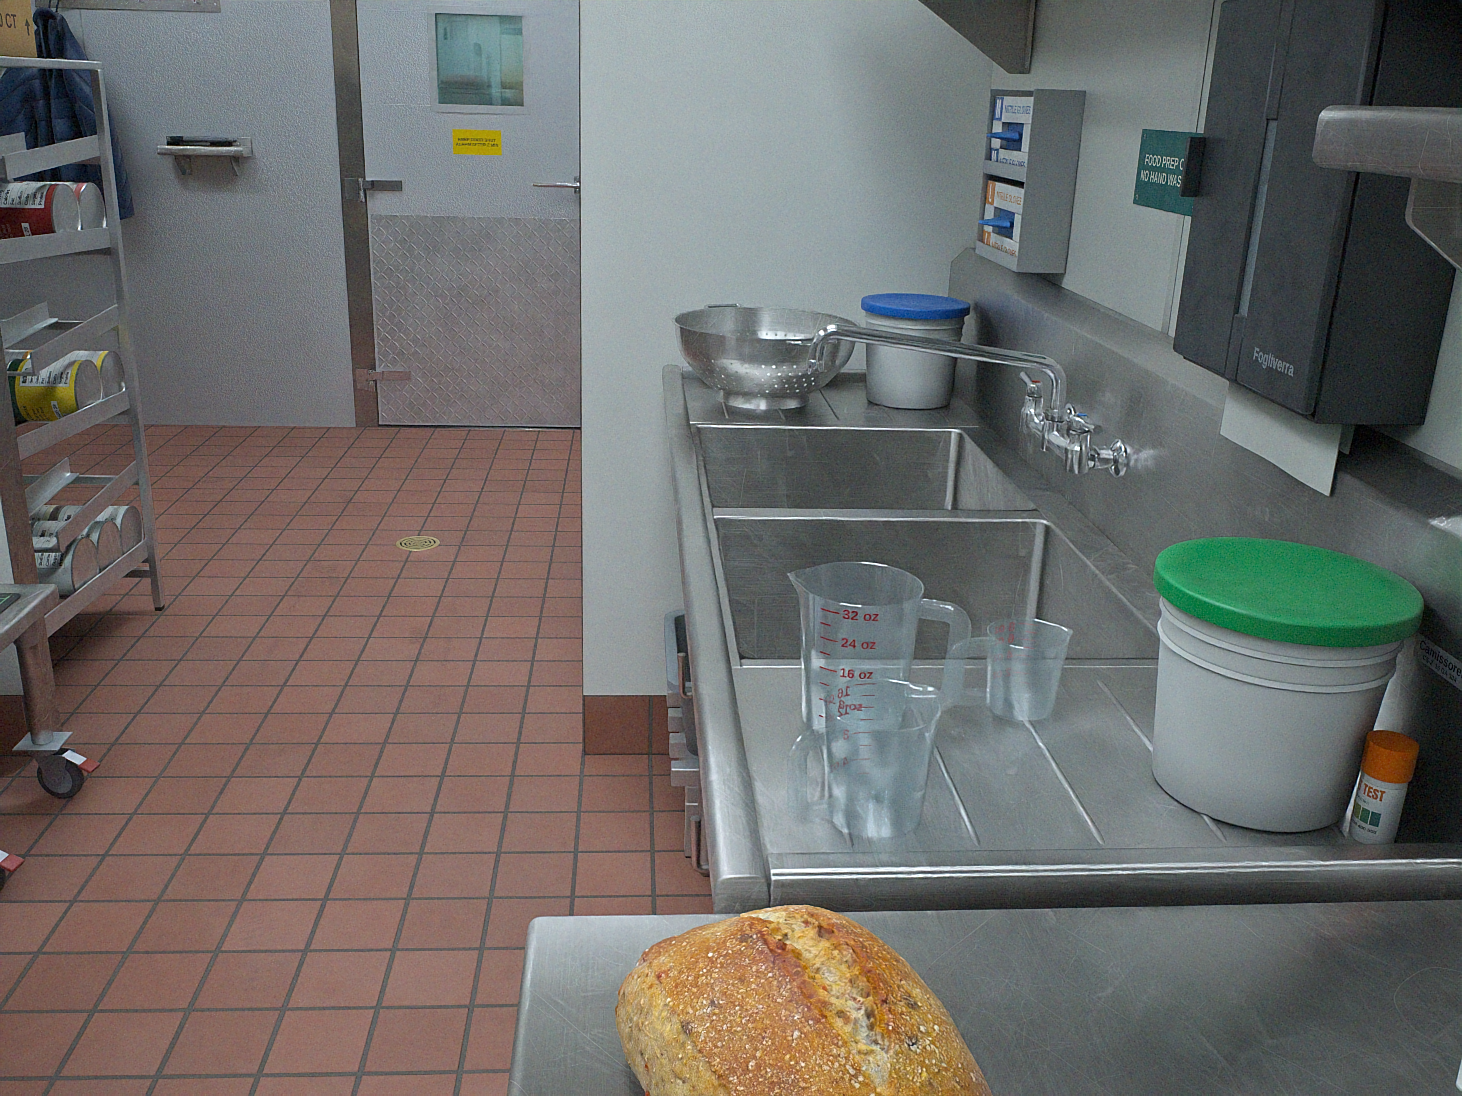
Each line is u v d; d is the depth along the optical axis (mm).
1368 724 1010
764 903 919
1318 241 1085
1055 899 936
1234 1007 822
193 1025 2046
